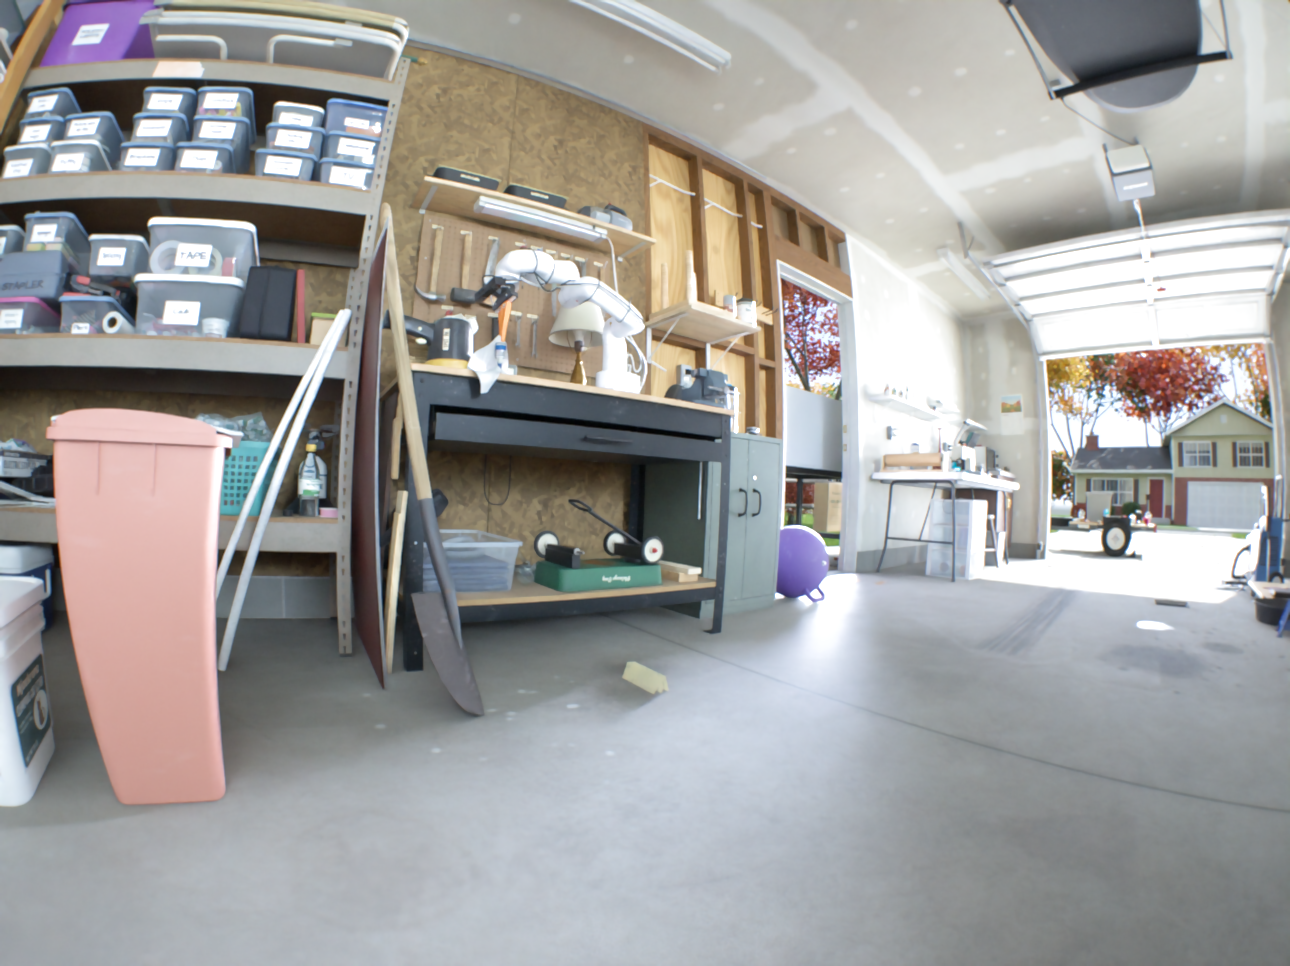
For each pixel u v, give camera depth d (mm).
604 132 2418
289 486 1801
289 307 1362
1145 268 2024
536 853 641
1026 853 448
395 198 1943
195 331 1375
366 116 1506
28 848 348
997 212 2580
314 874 527
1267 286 1163
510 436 1489
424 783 814
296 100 1452
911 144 2225
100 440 526
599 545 2426
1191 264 1677
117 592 550
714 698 1260
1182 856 246
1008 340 4219
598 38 1893
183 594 609
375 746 928
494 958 430
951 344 4502
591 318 1994
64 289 1058
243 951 359
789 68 1905
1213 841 219
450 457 2095
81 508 515
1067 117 1432
